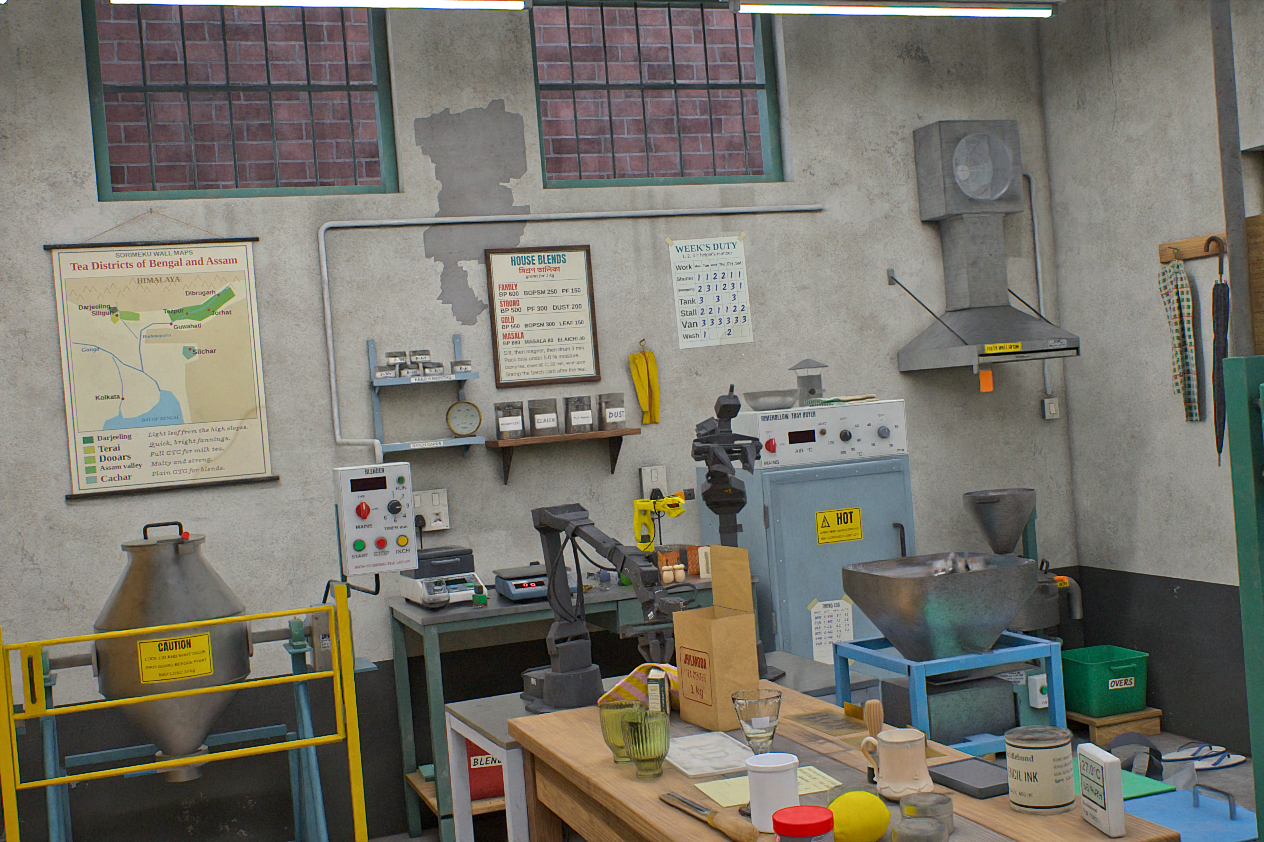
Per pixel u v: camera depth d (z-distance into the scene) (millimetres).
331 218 4924
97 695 4656
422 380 4851
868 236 5617
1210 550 5195
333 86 5024
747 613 2728
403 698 4907
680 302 5348
